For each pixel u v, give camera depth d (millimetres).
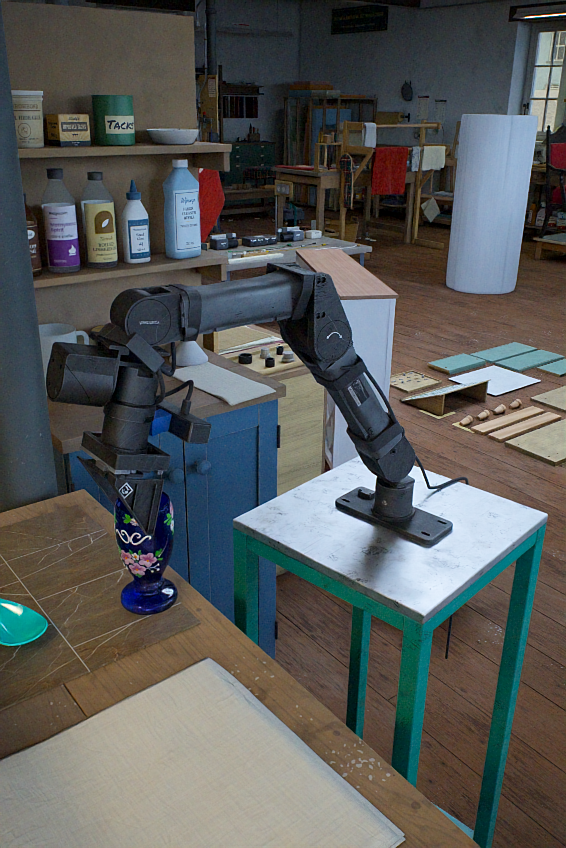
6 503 1317
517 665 1365
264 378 1867
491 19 9535
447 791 1842
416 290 6760
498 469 3470
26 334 1222
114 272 1707
